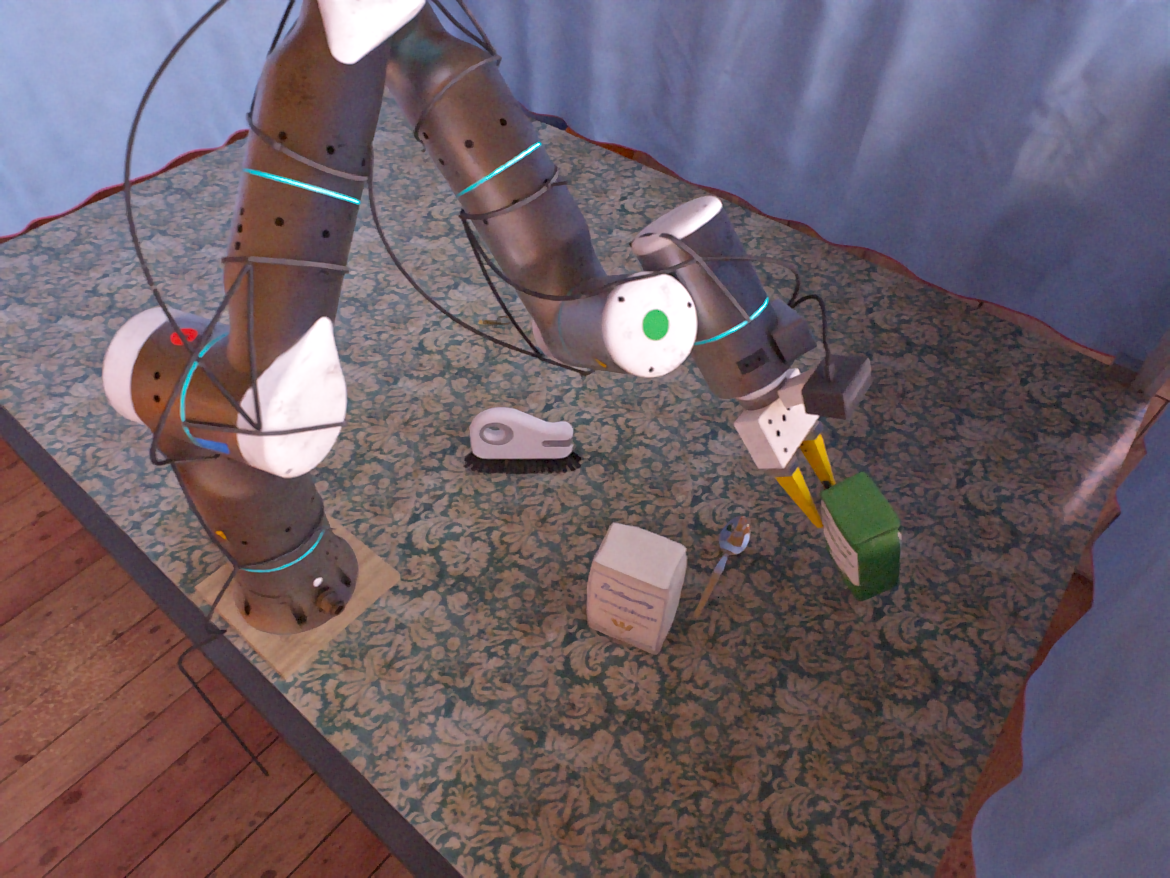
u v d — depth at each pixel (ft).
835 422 4.175
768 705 3.124
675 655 3.261
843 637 3.331
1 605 6.098
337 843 5.022
